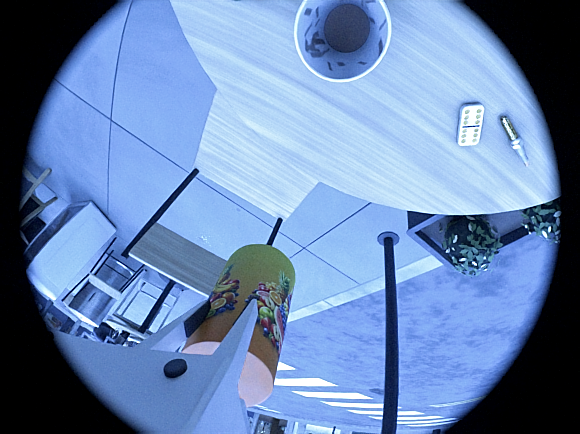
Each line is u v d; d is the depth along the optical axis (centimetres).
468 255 63.8
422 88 24.4
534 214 54.4
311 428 1693.8
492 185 29.3
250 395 14.3
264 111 31.0
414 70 23.5
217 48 26.8
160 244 62.3
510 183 28.3
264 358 13.7
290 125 31.4
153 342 11.0
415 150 29.3
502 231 74.4
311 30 19.8
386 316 105.3
